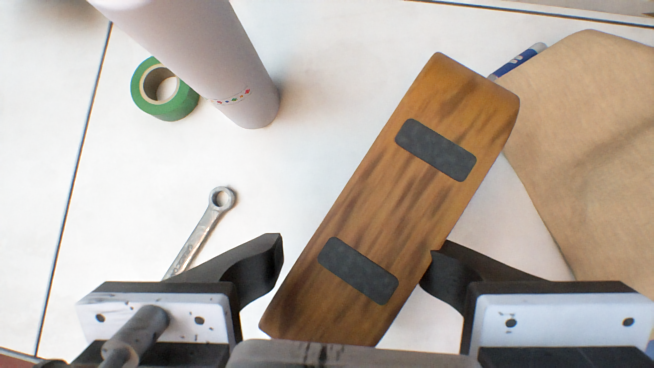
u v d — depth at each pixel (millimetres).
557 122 217
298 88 251
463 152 123
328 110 247
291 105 250
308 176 243
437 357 57
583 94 205
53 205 259
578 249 197
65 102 268
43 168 263
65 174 261
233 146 251
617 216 176
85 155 261
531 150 225
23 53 277
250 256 120
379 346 226
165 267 246
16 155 267
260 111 220
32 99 271
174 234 248
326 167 242
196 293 78
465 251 118
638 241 166
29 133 268
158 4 104
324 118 246
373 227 124
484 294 72
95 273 250
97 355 74
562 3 234
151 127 258
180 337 77
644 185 169
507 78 218
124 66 266
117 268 249
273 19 259
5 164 267
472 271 104
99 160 260
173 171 253
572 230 200
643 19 232
